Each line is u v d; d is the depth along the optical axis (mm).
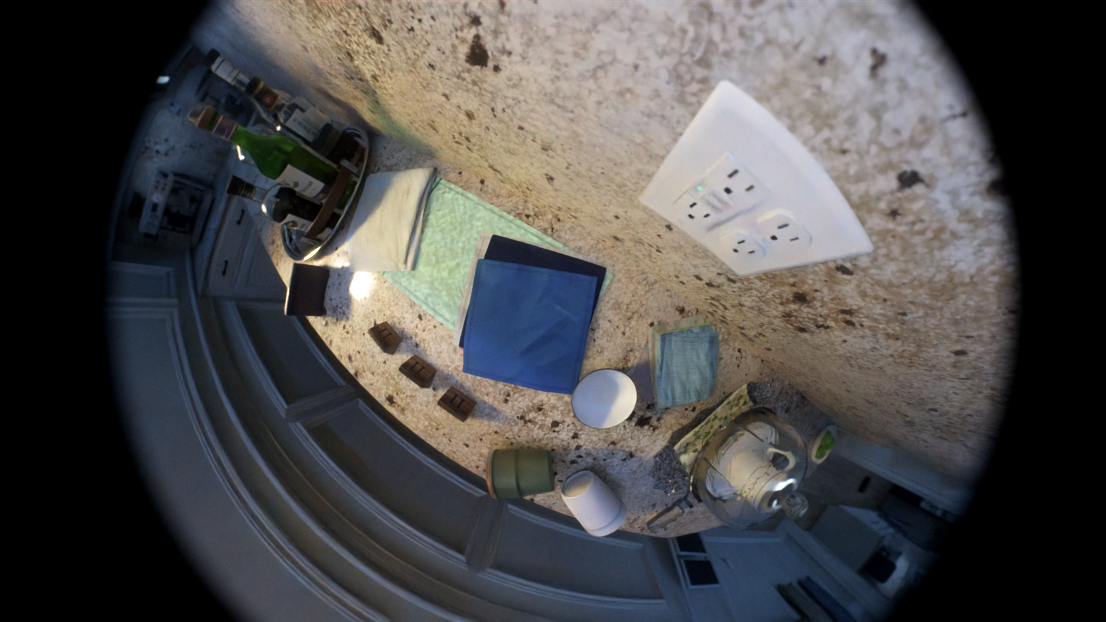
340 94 191
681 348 314
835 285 89
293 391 588
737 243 131
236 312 500
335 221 327
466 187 336
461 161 298
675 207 144
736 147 73
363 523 386
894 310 53
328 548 227
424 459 872
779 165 64
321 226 280
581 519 242
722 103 59
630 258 319
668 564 732
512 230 329
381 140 342
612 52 66
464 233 328
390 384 316
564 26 60
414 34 77
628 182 163
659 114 89
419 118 206
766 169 71
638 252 282
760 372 326
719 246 153
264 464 253
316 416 588
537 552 658
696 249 189
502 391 320
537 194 287
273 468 275
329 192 280
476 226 329
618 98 92
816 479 1172
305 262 325
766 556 772
